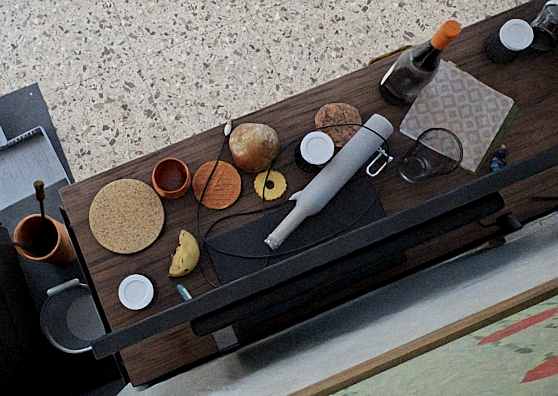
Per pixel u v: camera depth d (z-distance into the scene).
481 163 1.369
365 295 1.323
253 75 2.152
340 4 2.198
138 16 2.183
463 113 1.386
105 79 2.145
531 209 1.356
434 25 2.188
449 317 0.687
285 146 1.374
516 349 0.377
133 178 1.359
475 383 0.345
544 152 0.869
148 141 2.111
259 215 1.348
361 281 1.327
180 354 1.299
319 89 1.396
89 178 1.358
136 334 0.823
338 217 1.337
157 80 2.146
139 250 1.324
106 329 1.335
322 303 1.319
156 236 1.329
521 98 1.397
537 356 0.346
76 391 1.972
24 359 1.593
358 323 0.942
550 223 1.169
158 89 2.141
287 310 1.305
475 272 0.961
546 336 0.378
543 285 0.495
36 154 2.092
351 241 0.845
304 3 2.197
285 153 1.371
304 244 1.327
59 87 2.138
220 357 1.304
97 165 2.095
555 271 0.695
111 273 1.325
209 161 1.367
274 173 1.357
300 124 1.382
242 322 1.299
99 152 2.103
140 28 2.176
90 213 1.335
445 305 0.776
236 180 1.353
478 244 1.399
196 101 2.135
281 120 1.383
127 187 1.345
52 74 2.146
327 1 2.199
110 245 1.325
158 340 1.303
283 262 0.840
